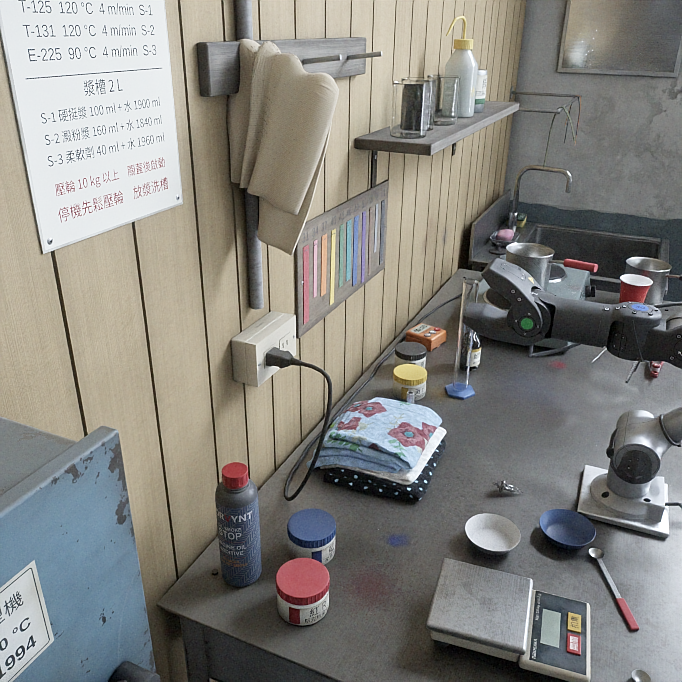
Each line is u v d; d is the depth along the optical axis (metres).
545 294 1.011
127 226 0.726
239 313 0.983
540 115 2.494
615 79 2.346
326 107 0.817
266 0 0.886
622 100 2.363
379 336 1.588
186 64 0.764
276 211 0.897
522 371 1.496
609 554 0.983
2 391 0.617
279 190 0.868
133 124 0.701
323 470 1.155
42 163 0.606
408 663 0.810
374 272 1.453
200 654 0.926
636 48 2.272
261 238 0.919
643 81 2.313
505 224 2.555
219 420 0.985
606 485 1.076
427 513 1.058
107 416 0.757
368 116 1.273
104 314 0.720
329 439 1.159
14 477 0.438
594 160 2.477
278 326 1.009
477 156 2.144
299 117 0.826
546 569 0.954
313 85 0.810
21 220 0.600
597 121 2.422
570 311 0.976
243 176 0.873
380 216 1.420
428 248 1.828
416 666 0.807
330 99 0.817
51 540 0.417
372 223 1.385
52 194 0.623
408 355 1.445
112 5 0.645
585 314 0.968
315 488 1.110
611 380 1.465
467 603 0.838
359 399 1.374
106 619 0.484
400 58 1.366
